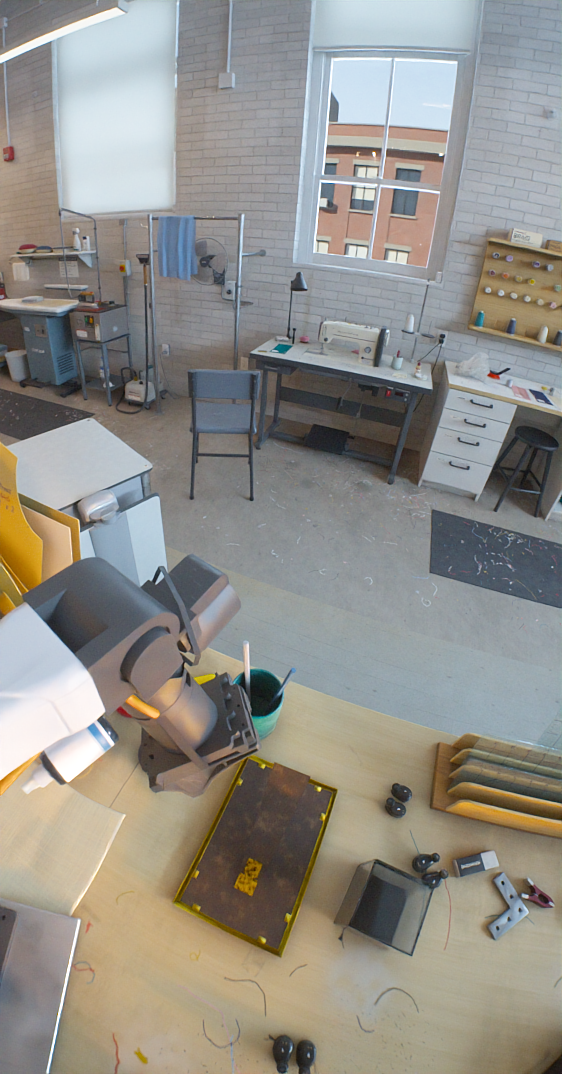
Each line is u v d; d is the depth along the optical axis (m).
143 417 3.357
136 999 0.235
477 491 2.458
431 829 0.398
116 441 1.283
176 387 3.776
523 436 2.244
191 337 3.436
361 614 1.741
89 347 3.914
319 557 2.053
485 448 2.302
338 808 0.431
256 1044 0.204
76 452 1.213
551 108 1.601
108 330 3.236
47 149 3.005
